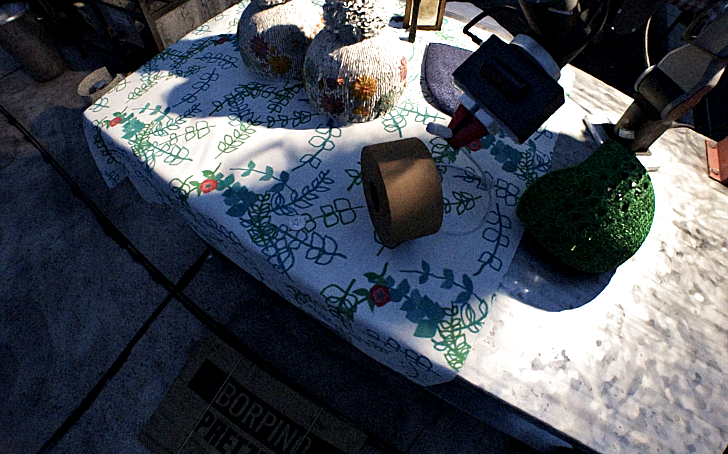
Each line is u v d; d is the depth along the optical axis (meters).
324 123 0.541
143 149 0.517
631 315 0.388
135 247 1.279
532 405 0.339
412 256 0.434
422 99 0.581
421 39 0.684
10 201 1.382
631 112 0.481
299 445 0.915
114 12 1.233
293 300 0.559
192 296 1.185
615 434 0.315
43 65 1.802
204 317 1.148
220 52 0.659
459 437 0.957
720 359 0.353
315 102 0.533
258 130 0.540
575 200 0.361
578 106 0.600
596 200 0.484
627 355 0.361
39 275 1.189
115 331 1.097
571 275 0.421
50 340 1.057
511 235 0.451
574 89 0.629
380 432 0.972
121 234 1.309
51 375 0.993
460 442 0.949
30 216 1.339
